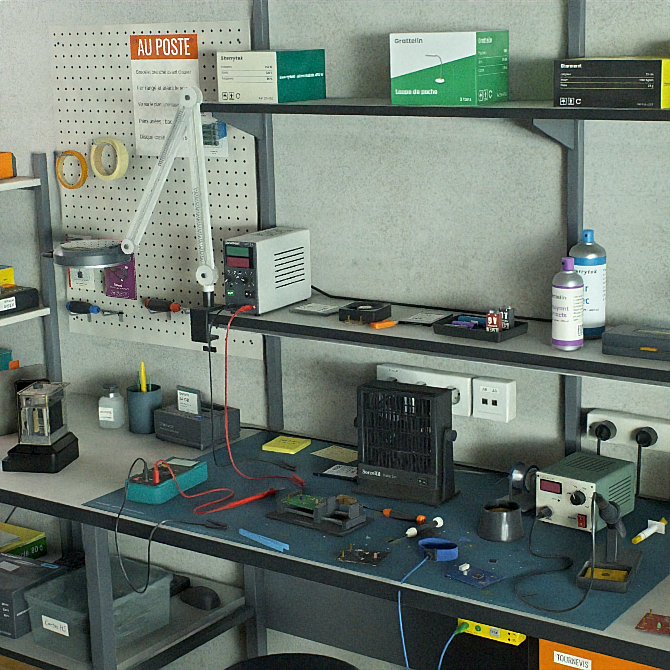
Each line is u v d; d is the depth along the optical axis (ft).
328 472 9.311
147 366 11.121
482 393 9.219
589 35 8.450
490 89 8.471
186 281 10.619
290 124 9.858
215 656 11.309
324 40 9.557
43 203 11.283
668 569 7.604
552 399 9.077
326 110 8.795
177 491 9.007
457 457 9.588
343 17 9.433
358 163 9.591
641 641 6.763
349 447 9.919
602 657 6.964
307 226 9.944
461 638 9.725
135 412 10.361
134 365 11.202
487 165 9.020
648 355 7.852
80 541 11.669
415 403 8.629
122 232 10.905
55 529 12.138
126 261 9.919
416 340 8.520
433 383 9.426
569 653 7.071
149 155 10.586
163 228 10.650
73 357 11.591
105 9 10.648
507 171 8.946
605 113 7.728
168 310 10.604
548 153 8.756
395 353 9.719
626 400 8.775
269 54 9.055
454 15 8.949
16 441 10.309
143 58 10.434
